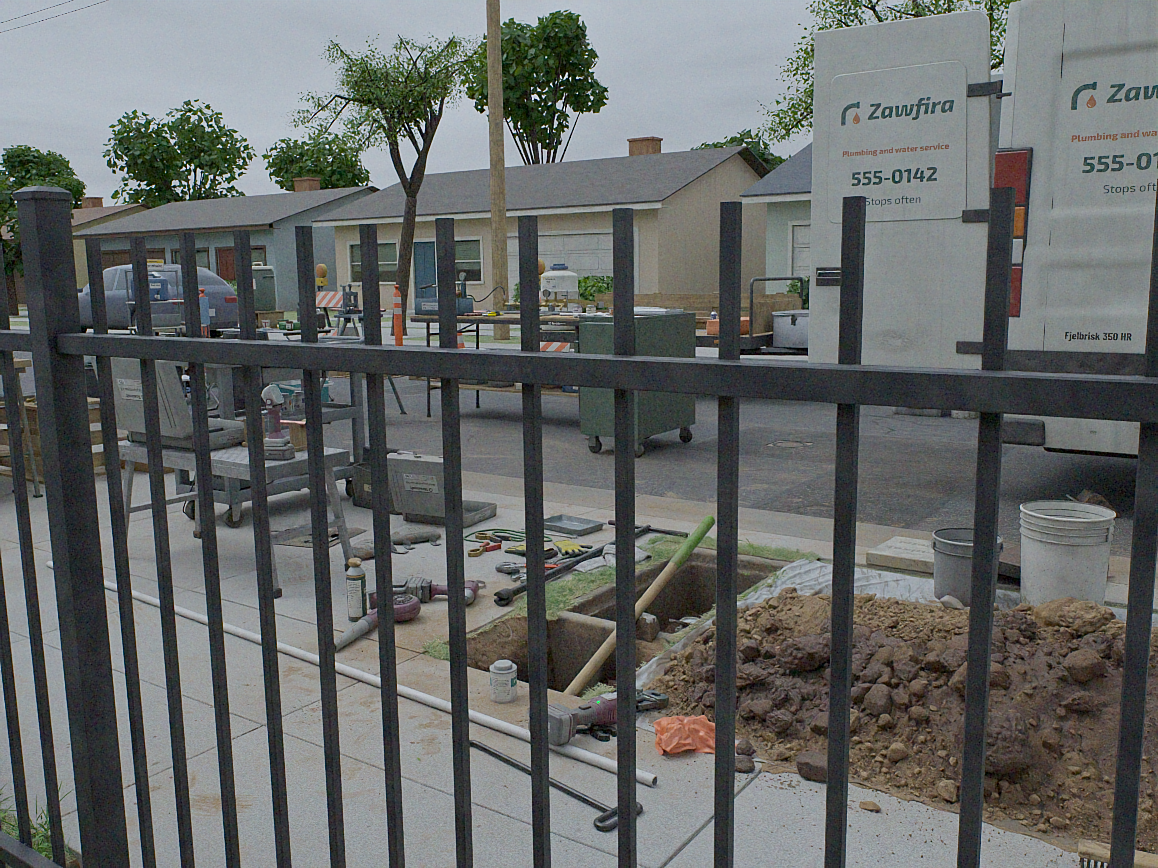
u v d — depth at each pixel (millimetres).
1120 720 806
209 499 1472
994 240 809
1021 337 4886
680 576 4279
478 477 6043
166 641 1570
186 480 5005
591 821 2215
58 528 1625
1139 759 802
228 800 1543
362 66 18263
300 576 4049
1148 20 4462
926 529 4694
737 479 983
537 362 1047
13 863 1917
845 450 903
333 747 1379
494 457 6682
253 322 1363
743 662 2883
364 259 1212
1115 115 4570
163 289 9750
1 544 4605
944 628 2824
